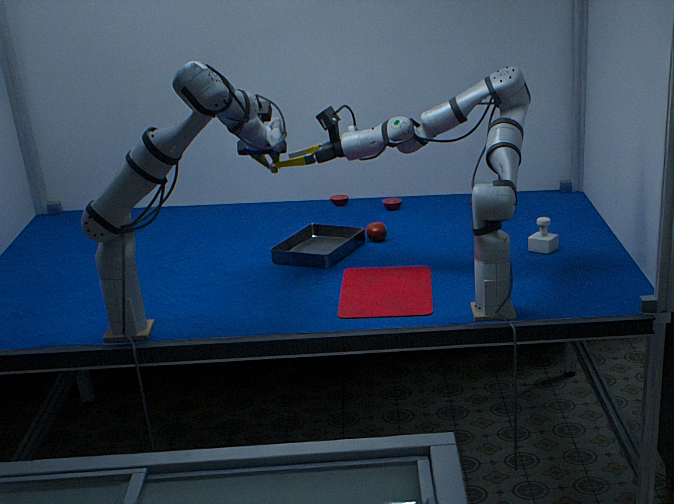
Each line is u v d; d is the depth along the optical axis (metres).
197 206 3.739
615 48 3.226
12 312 2.860
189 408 4.003
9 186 3.407
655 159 2.873
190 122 2.381
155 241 3.393
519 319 2.788
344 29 3.531
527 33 3.612
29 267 3.181
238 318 2.810
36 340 2.689
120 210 2.508
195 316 2.825
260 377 4.240
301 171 3.741
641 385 4.148
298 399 4.063
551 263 3.177
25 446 3.301
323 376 4.244
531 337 2.781
